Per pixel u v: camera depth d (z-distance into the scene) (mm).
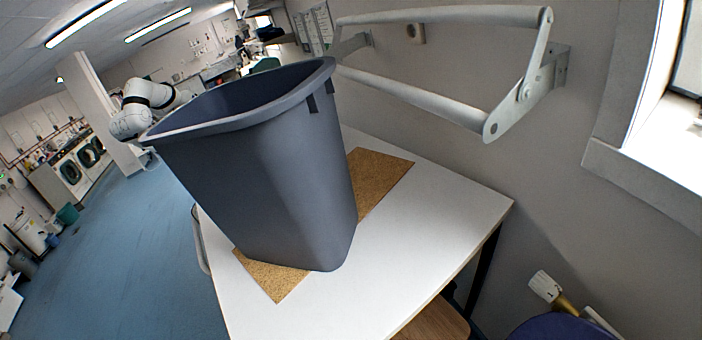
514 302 664
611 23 208
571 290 435
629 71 207
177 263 1903
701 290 161
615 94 237
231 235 542
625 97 225
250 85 532
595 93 274
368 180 739
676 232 201
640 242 263
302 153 351
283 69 486
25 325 1587
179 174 429
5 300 1646
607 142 274
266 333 447
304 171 365
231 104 577
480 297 865
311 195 393
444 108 349
